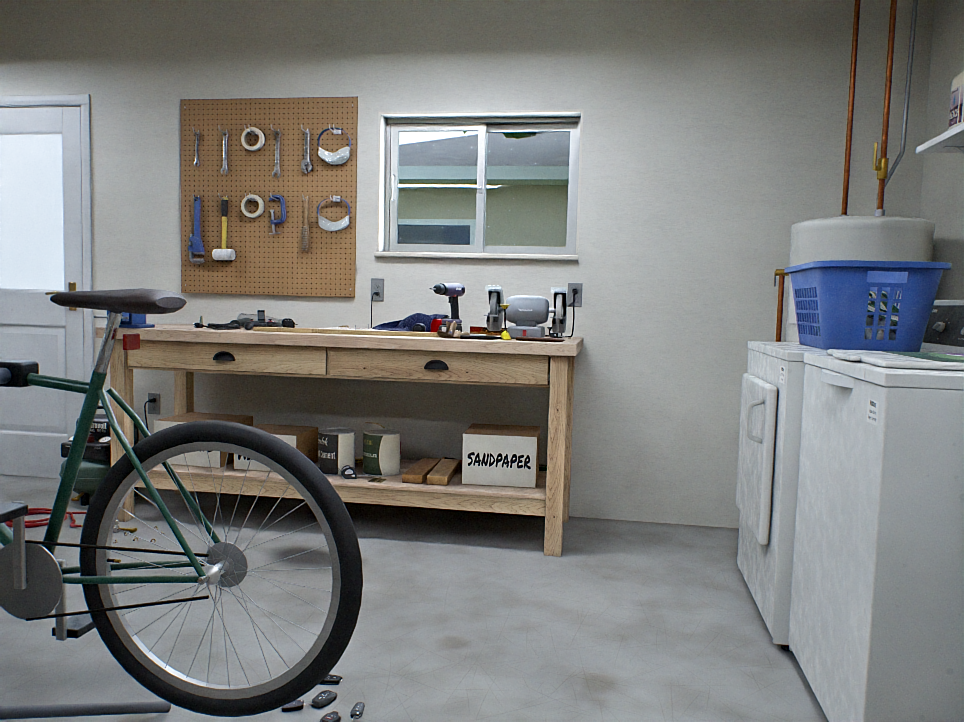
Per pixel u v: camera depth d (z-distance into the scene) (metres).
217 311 4.030
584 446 3.769
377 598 2.694
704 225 3.601
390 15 3.768
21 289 4.223
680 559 3.199
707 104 3.560
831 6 3.444
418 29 3.751
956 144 2.627
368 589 2.775
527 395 3.797
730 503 3.676
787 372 2.279
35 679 2.069
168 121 3.996
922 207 3.420
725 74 3.537
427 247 3.935
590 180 3.671
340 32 3.814
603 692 2.082
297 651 2.274
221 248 3.976
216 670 2.145
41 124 4.117
